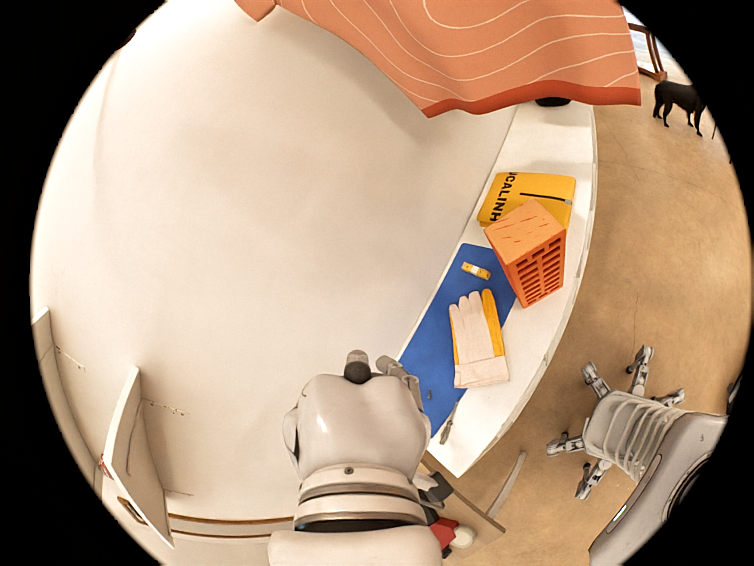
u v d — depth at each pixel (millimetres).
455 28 109
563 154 492
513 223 306
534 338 417
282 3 85
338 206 419
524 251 278
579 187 431
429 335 622
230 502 395
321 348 498
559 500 468
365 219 467
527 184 518
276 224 354
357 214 451
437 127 497
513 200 537
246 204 307
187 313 282
